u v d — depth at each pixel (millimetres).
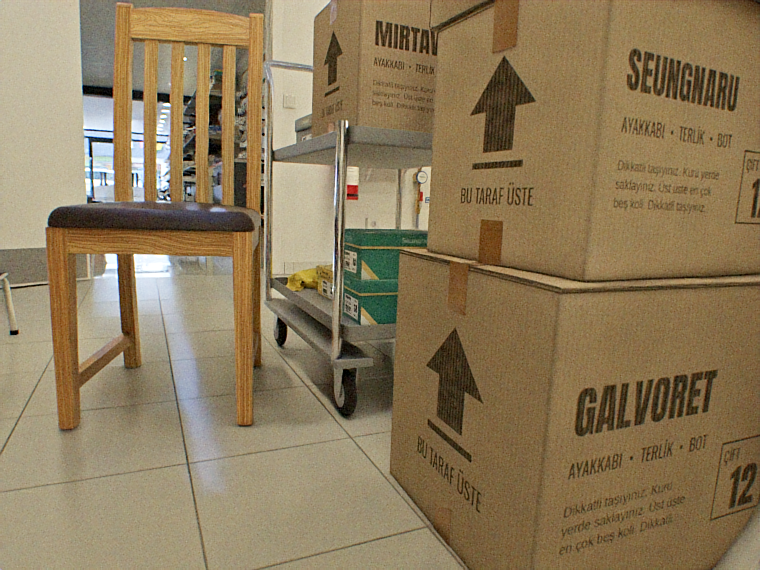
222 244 1069
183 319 2084
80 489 867
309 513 831
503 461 632
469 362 696
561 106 584
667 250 621
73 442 1029
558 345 545
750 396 691
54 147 2657
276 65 1712
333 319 1127
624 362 586
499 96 679
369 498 880
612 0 521
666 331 604
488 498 664
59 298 1033
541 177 616
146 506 829
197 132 1401
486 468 666
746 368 678
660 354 607
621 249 585
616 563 641
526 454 591
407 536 782
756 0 625
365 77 1091
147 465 955
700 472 676
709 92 611
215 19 1402
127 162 1367
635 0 534
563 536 597
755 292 658
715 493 697
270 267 1728
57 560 696
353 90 1110
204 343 1760
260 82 1412
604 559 632
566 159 580
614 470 611
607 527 624
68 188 2739
